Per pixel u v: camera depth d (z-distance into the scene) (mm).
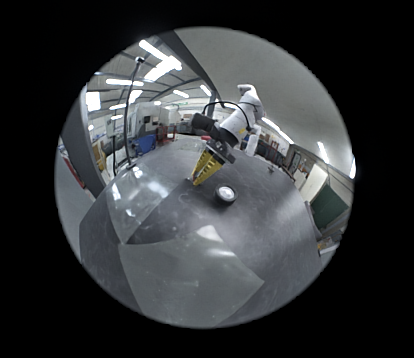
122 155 2047
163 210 162
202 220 162
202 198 214
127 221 96
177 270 52
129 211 121
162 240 103
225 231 144
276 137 3218
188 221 155
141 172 254
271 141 3640
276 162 3997
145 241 84
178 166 322
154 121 2258
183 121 5166
